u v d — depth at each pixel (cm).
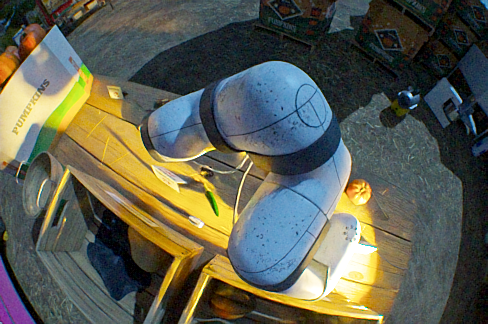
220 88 15.0
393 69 200.6
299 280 14.4
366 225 53.3
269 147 13.3
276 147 13.1
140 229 32.7
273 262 12.8
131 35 249.0
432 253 119.8
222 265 38.2
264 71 11.3
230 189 58.2
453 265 107.8
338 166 14.6
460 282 94.4
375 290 44.5
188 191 57.8
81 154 62.6
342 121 175.3
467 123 166.7
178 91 187.7
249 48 216.5
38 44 32.3
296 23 188.0
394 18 135.5
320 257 26.3
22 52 27.9
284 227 13.4
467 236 118.1
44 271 107.8
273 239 13.2
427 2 78.6
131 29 260.0
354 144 165.7
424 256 120.1
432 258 117.6
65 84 57.0
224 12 264.3
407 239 50.3
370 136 169.8
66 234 40.1
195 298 28.1
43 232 30.4
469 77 130.6
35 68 36.6
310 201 14.3
